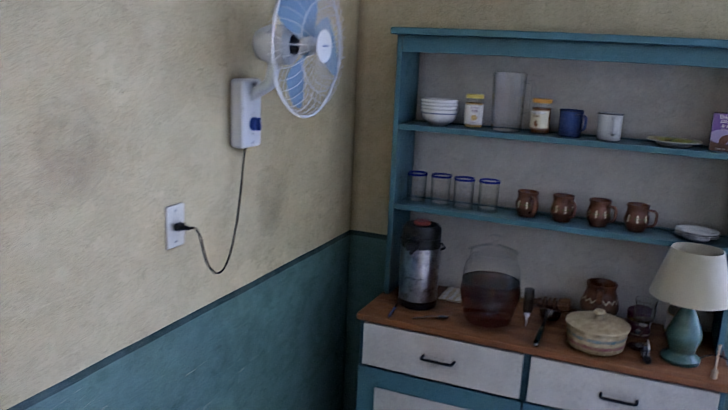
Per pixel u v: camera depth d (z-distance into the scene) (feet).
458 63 8.206
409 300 7.937
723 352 7.057
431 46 7.635
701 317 7.602
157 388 5.776
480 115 7.826
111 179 4.962
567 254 8.100
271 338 7.587
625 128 7.568
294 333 8.110
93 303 4.945
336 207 8.779
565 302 8.034
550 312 7.649
